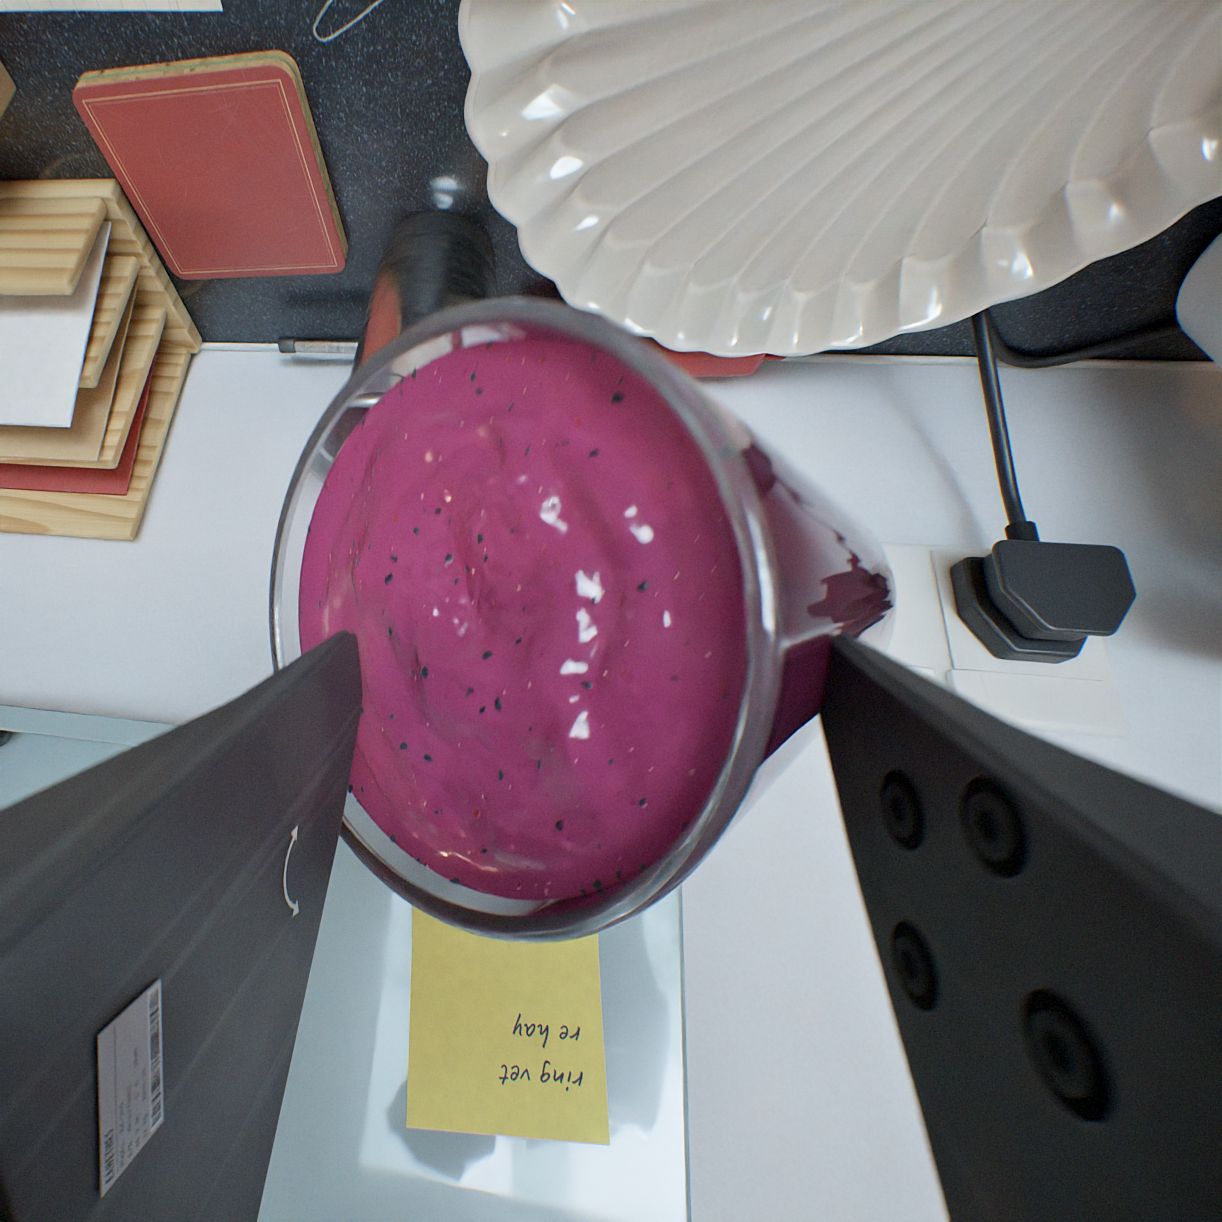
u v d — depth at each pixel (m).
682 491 0.075
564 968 0.267
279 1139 0.258
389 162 0.302
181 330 0.404
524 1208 0.241
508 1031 0.262
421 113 0.280
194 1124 0.062
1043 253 0.277
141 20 0.261
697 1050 0.260
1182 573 0.308
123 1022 0.053
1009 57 0.225
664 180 0.277
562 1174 0.244
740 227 0.294
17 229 0.319
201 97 0.276
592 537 0.083
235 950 0.069
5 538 0.392
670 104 0.252
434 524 0.100
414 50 0.258
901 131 0.251
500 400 0.094
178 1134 0.060
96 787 0.061
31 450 0.349
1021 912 0.052
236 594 0.360
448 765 0.097
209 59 0.270
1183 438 0.333
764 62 0.236
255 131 0.286
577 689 0.083
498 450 0.093
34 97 0.295
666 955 0.266
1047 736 0.288
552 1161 0.246
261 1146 0.074
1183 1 0.207
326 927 0.284
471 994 0.268
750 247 0.302
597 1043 0.257
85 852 0.052
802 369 0.374
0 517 0.381
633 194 0.285
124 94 0.279
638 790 0.079
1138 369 0.351
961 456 0.343
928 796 0.064
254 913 0.073
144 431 0.393
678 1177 0.240
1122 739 0.285
